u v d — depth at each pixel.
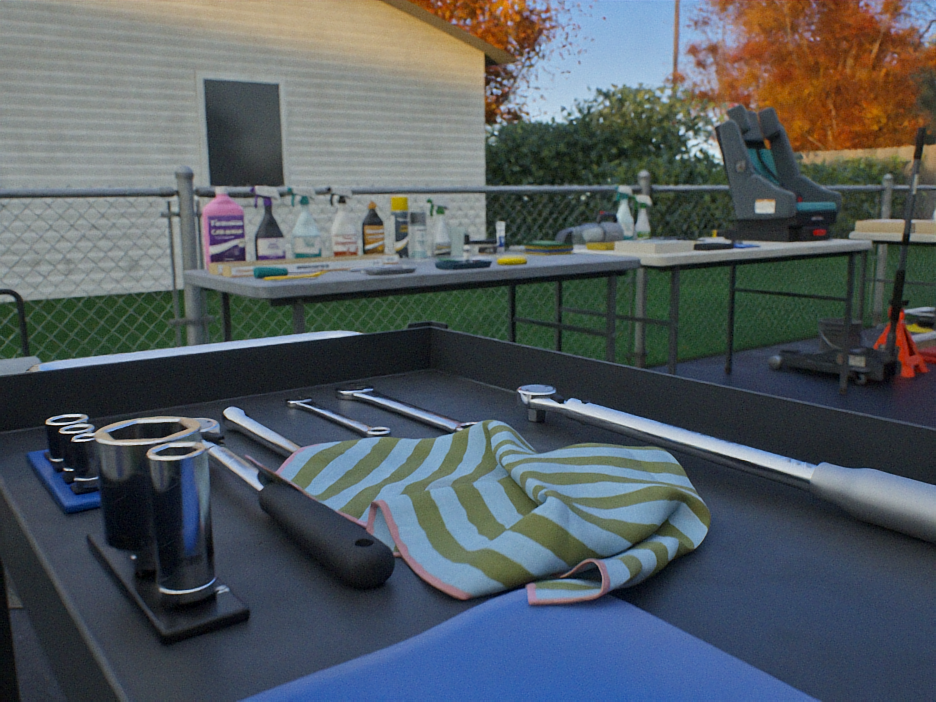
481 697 0.290
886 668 0.316
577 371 0.703
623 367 0.660
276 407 0.730
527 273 2.844
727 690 0.281
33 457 0.574
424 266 2.869
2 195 2.913
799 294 4.324
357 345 0.828
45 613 0.323
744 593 0.378
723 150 4.267
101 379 0.694
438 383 0.817
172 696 0.305
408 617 0.361
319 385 0.810
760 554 0.419
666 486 0.436
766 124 4.352
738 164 4.146
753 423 0.569
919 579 0.389
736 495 0.502
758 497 0.498
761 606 0.366
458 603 0.373
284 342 0.845
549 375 0.732
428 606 0.370
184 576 0.353
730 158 4.181
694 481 0.528
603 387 0.680
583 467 0.467
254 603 0.375
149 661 0.328
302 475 0.523
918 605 0.364
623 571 0.357
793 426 0.544
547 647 0.310
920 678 0.309
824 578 0.392
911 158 16.082
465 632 0.329
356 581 0.381
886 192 6.179
